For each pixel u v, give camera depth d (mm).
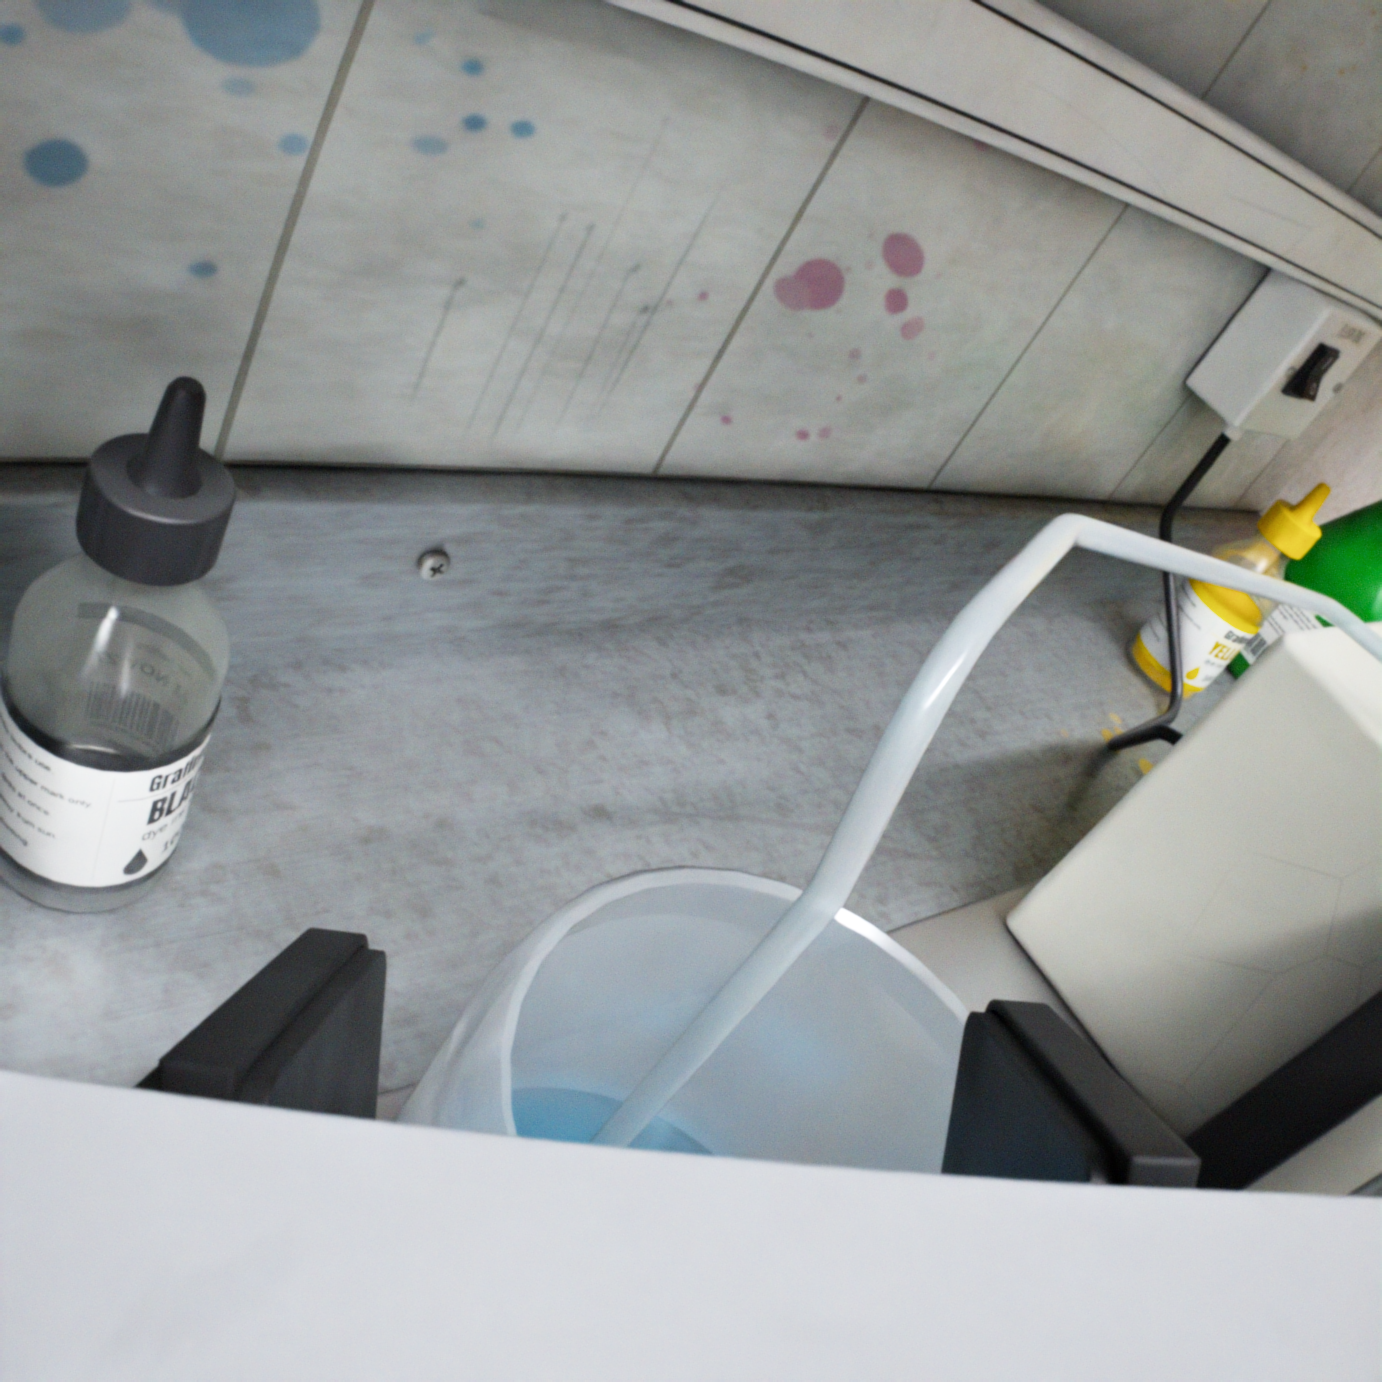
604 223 328
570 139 301
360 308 307
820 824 434
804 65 290
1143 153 383
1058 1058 101
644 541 426
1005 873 466
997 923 429
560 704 414
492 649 418
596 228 328
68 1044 257
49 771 246
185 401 214
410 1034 301
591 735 411
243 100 248
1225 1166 340
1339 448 777
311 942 109
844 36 288
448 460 365
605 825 385
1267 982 359
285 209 274
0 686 248
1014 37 316
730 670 474
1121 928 394
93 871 268
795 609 516
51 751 243
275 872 315
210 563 236
